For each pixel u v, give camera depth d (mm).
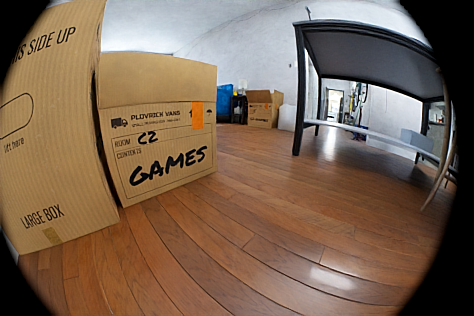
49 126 119
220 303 139
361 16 602
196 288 164
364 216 268
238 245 259
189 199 417
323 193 422
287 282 165
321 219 305
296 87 2004
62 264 93
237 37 2407
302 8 1258
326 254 201
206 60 3240
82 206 202
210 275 191
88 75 161
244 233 292
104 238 220
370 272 108
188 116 447
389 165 629
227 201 412
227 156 812
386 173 509
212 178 553
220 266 211
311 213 335
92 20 98
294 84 2010
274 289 157
